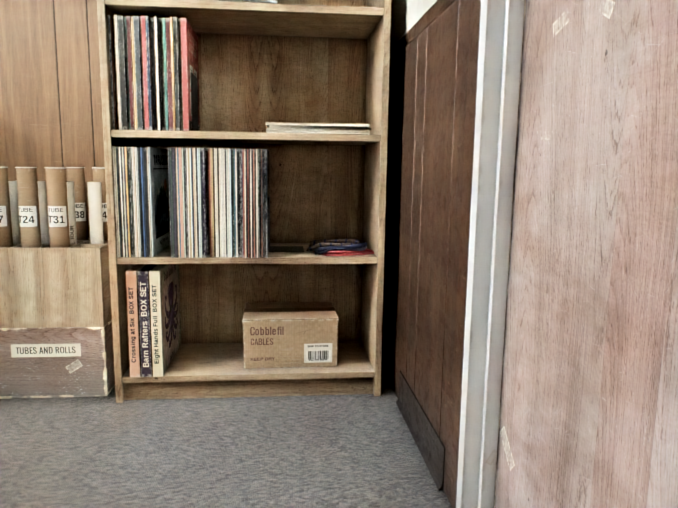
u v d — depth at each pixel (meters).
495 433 1.086
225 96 1.912
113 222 1.628
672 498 0.607
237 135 1.627
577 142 0.800
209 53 1.886
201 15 1.644
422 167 1.461
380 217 1.699
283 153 1.959
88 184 1.764
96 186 1.767
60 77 1.863
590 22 0.766
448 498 1.233
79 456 1.396
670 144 0.609
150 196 1.631
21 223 1.677
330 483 1.293
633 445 0.674
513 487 1.022
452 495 1.205
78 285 1.696
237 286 2.015
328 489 1.269
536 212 0.929
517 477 1.005
